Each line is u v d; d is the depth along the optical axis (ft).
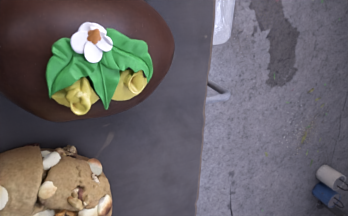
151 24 0.498
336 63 4.899
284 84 4.579
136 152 0.726
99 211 0.595
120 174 0.731
